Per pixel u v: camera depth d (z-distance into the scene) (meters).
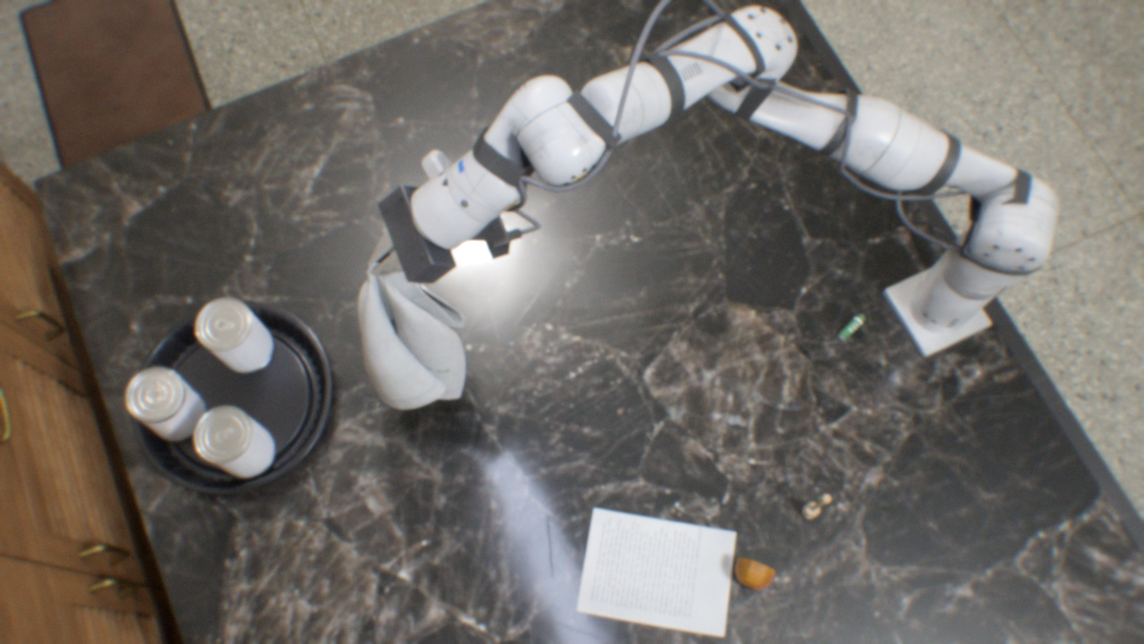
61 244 1.574
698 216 1.586
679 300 1.539
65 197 1.601
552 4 1.721
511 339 1.519
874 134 1.153
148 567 1.635
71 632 1.281
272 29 2.551
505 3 1.722
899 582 1.398
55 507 1.401
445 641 1.373
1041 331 2.273
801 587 1.396
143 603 1.552
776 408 1.482
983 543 1.415
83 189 1.606
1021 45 2.529
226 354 1.405
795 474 1.449
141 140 1.635
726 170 1.613
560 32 1.702
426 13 2.565
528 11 1.717
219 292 1.546
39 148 2.438
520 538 1.420
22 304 1.587
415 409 1.483
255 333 1.419
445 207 1.000
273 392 1.481
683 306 1.536
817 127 1.169
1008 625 1.378
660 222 1.583
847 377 1.497
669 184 1.605
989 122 2.454
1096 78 2.496
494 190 0.978
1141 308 2.291
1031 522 1.425
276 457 1.454
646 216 1.587
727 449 1.462
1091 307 2.292
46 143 2.443
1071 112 2.464
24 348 1.505
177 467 1.435
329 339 1.520
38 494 1.351
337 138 1.635
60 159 2.425
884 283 1.548
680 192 1.601
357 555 1.412
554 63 1.682
